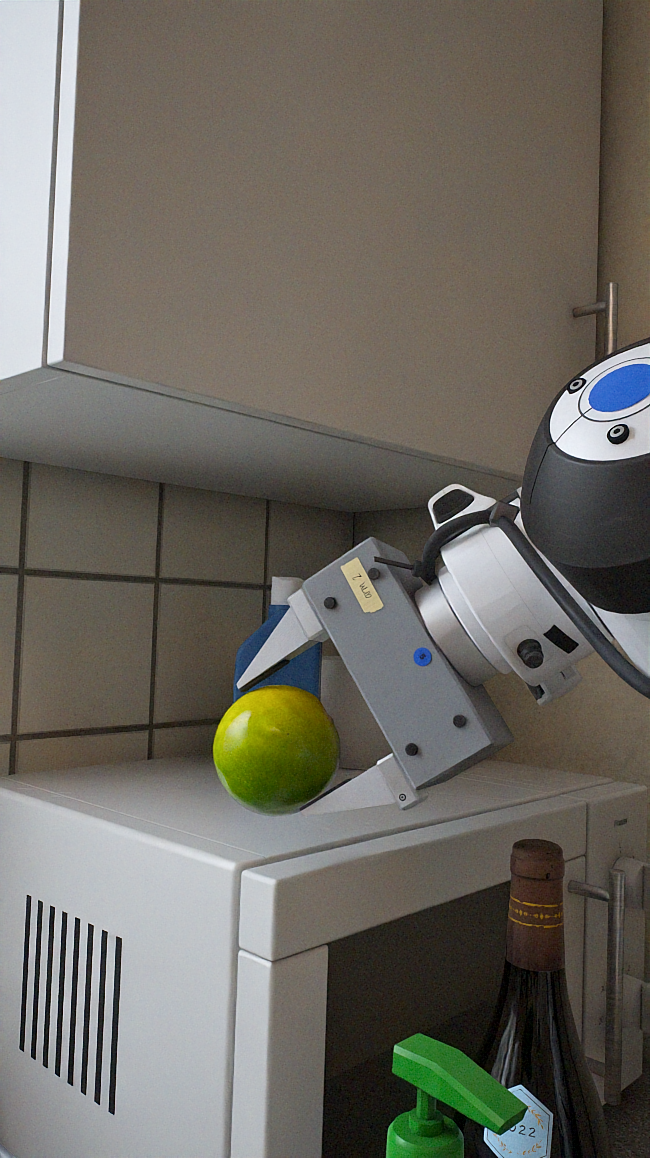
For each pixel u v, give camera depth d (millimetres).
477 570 429
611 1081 676
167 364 540
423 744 443
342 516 1142
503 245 805
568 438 306
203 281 560
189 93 553
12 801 677
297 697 502
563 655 433
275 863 518
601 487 292
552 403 328
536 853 469
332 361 644
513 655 428
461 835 608
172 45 544
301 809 488
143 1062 553
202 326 559
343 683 843
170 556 950
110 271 512
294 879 494
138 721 920
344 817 634
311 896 503
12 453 792
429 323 726
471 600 426
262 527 1044
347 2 657
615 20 950
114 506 901
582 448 299
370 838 588
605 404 301
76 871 614
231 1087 502
